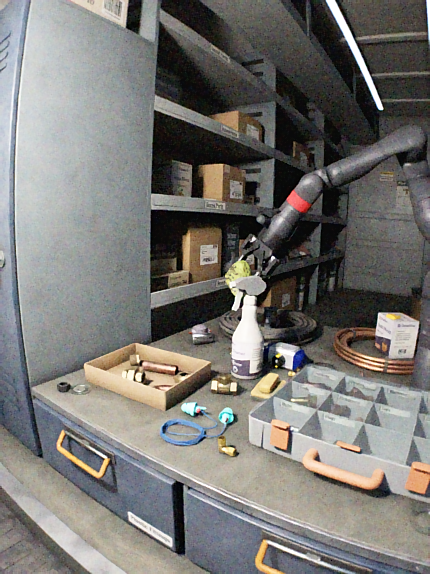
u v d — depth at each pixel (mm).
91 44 817
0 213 757
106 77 888
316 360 1087
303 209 952
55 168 817
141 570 567
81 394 812
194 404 745
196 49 1231
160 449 624
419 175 828
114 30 868
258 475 559
